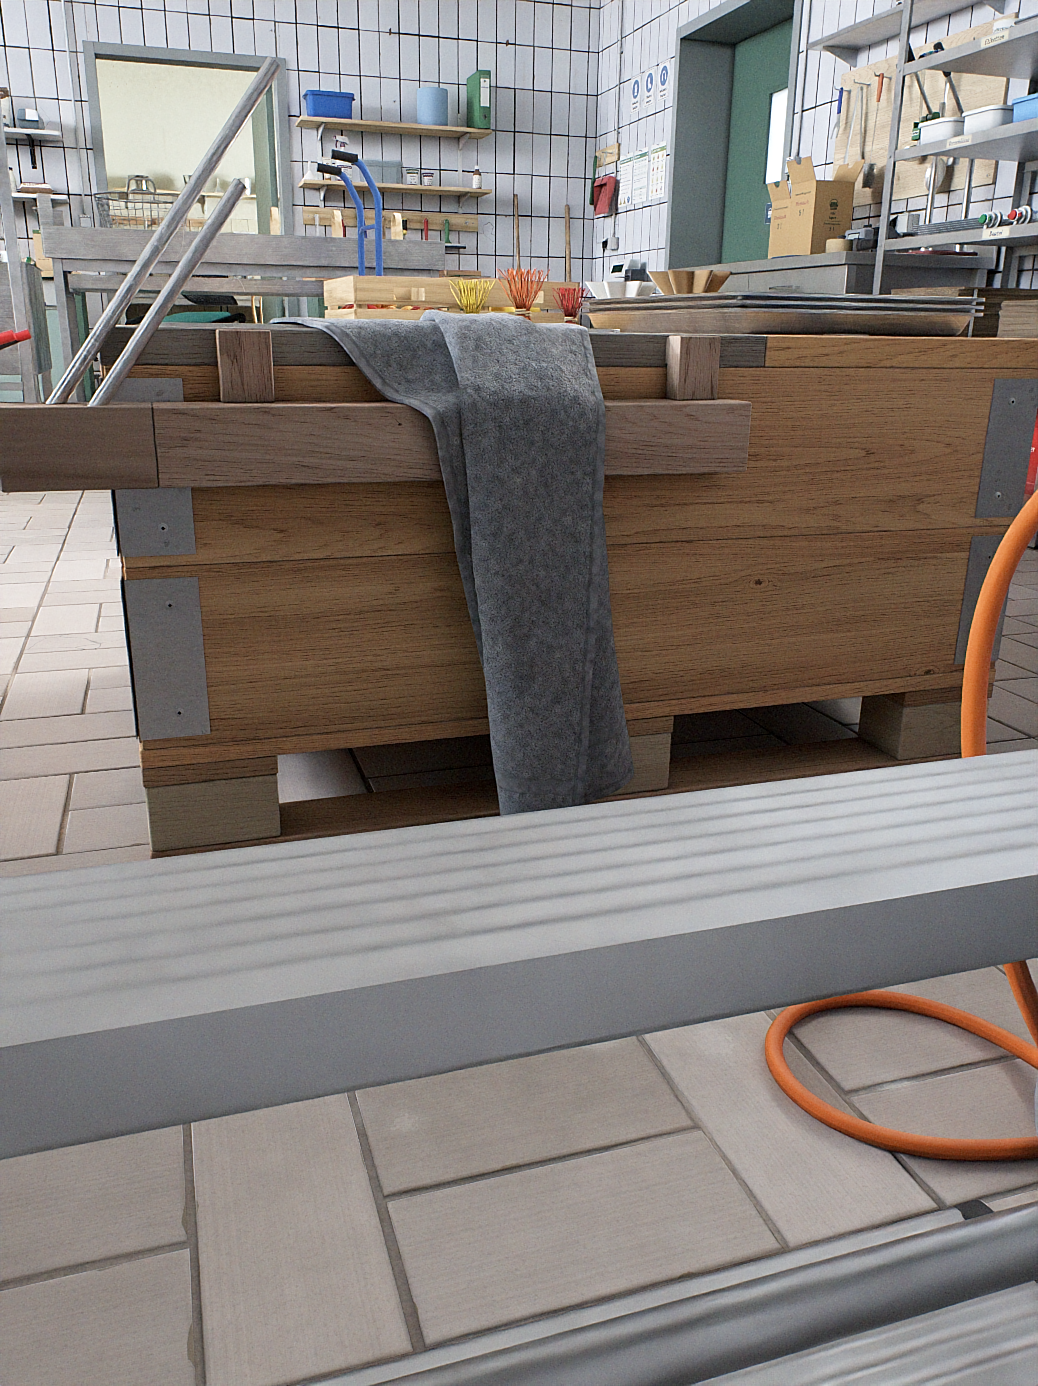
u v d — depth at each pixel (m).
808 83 4.945
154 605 1.125
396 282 3.260
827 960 0.218
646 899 0.224
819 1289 0.272
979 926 0.228
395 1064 0.192
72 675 1.884
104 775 1.468
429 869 0.247
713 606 1.332
